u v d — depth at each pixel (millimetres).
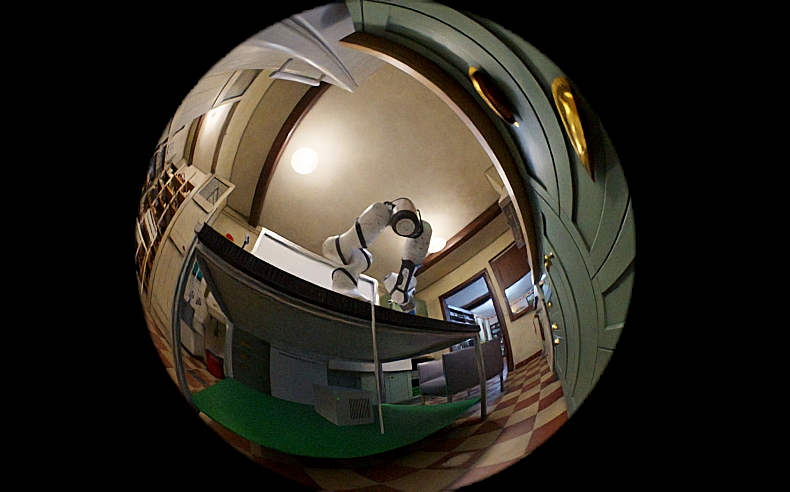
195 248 178
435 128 1469
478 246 2946
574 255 124
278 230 2338
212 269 301
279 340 925
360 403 590
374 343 372
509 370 1450
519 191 279
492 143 208
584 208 56
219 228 1506
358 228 690
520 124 105
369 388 1380
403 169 1866
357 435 295
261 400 341
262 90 584
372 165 1806
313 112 1202
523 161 188
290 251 1620
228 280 343
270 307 458
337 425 396
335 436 244
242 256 282
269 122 1103
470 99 150
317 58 106
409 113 1341
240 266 271
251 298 419
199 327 553
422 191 2097
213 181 955
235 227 1790
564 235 154
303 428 232
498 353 1088
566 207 109
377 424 477
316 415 492
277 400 508
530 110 53
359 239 706
